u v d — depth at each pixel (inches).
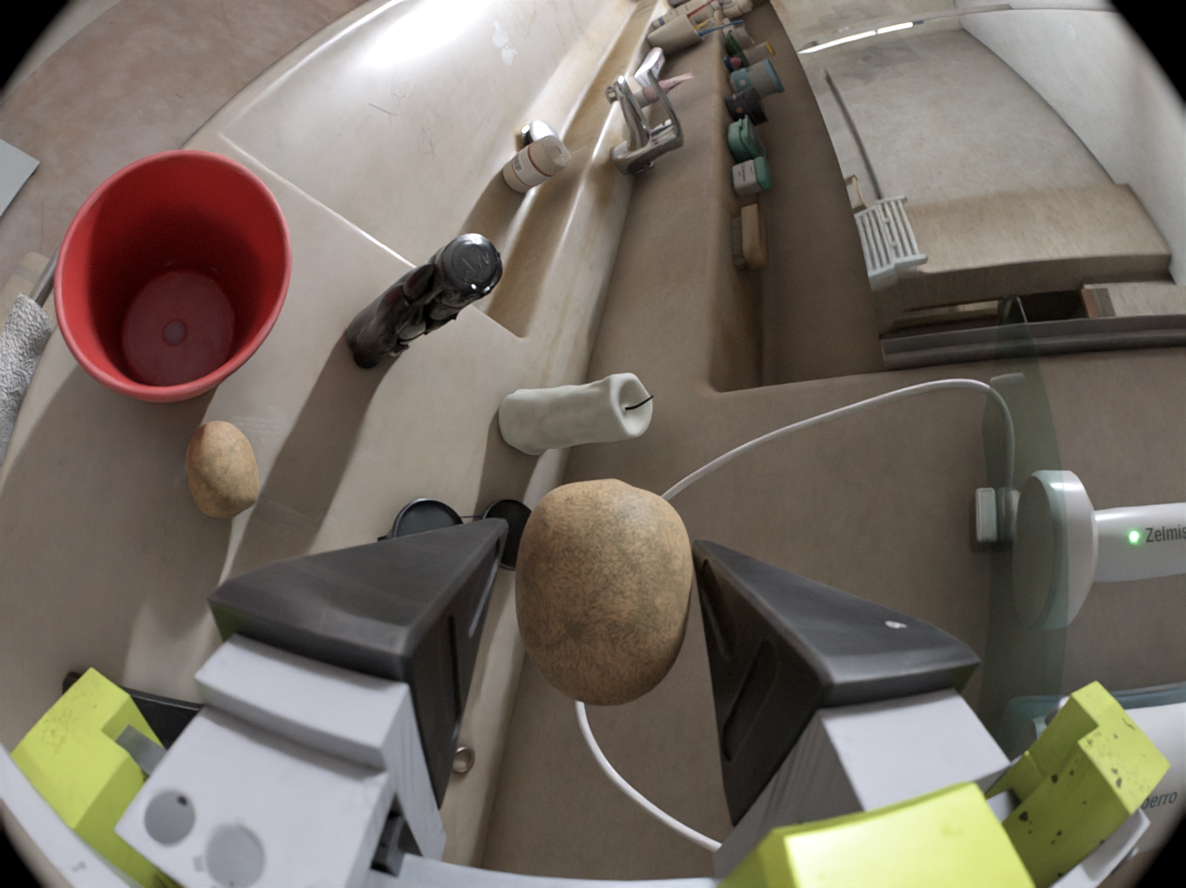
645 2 31.13
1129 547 2.88
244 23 24.27
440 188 14.80
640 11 29.60
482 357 13.22
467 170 16.00
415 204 13.81
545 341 15.31
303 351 9.05
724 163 17.70
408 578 2.09
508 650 13.26
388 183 12.48
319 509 9.27
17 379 4.51
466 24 13.56
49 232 14.77
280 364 8.61
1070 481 3.64
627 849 8.75
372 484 10.38
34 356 5.11
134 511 5.87
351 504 9.91
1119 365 4.93
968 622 6.35
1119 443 4.76
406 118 12.40
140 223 4.35
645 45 24.53
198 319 6.79
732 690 2.40
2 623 2.78
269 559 8.21
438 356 12.02
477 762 11.82
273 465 8.46
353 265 9.98
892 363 9.63
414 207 13.80
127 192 3.52
